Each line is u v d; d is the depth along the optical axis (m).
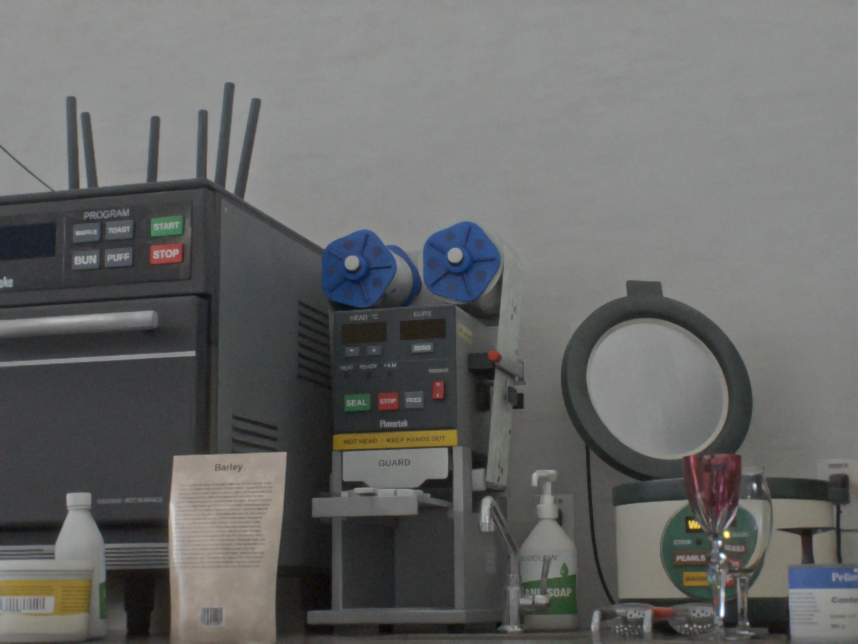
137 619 2.731
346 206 2.880
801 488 2.117
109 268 2.247
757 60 2.708
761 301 2.637
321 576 2.647
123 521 2.155
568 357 2.445
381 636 2.153
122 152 3.032
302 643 1.806
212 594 1.921
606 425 2.431
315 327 2.617
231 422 2.261
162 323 2.186
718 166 2.696
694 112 2.724
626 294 2.704
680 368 2.509
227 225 2.289
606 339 2.496
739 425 2.474
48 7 3.135
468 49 2.864
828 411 2.576
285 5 2.985
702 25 2.746
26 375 2.233
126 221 2.248
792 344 2.611
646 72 2.761
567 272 2.741
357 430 2.405
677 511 2.101
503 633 2.260
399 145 2.870
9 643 1.932
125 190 2.264
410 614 2.284
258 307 2.384
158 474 2.149
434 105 2.864
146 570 2.168
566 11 2.822
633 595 2.162
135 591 2.734
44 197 2.300
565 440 2.692
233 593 1.920
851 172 2.631
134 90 3.047
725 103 2.711
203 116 2.643
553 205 2.768
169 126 3.012
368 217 2.864
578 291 2.729
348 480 2.398
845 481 2.510
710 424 2.482
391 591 2.616
